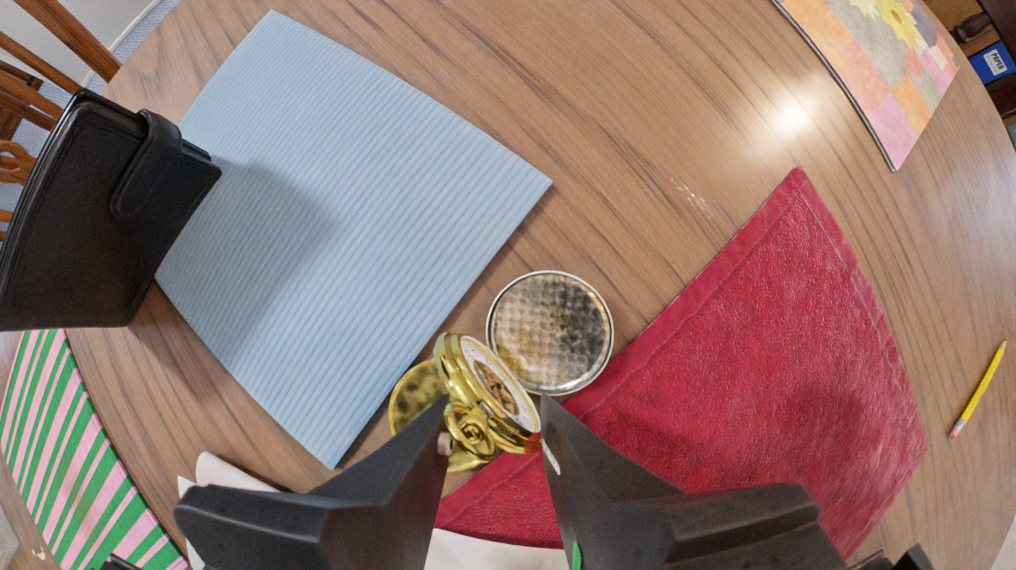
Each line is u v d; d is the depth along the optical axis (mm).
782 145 159
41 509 163
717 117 160
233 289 159
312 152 159
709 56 161
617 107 161
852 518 153
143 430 164
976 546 148
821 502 154
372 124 158
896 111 154
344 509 50
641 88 161
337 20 164
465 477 160
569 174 161
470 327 161
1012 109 197
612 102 161
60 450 162
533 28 162
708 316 157
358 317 157
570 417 104
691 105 161
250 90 160
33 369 164
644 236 160
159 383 164
